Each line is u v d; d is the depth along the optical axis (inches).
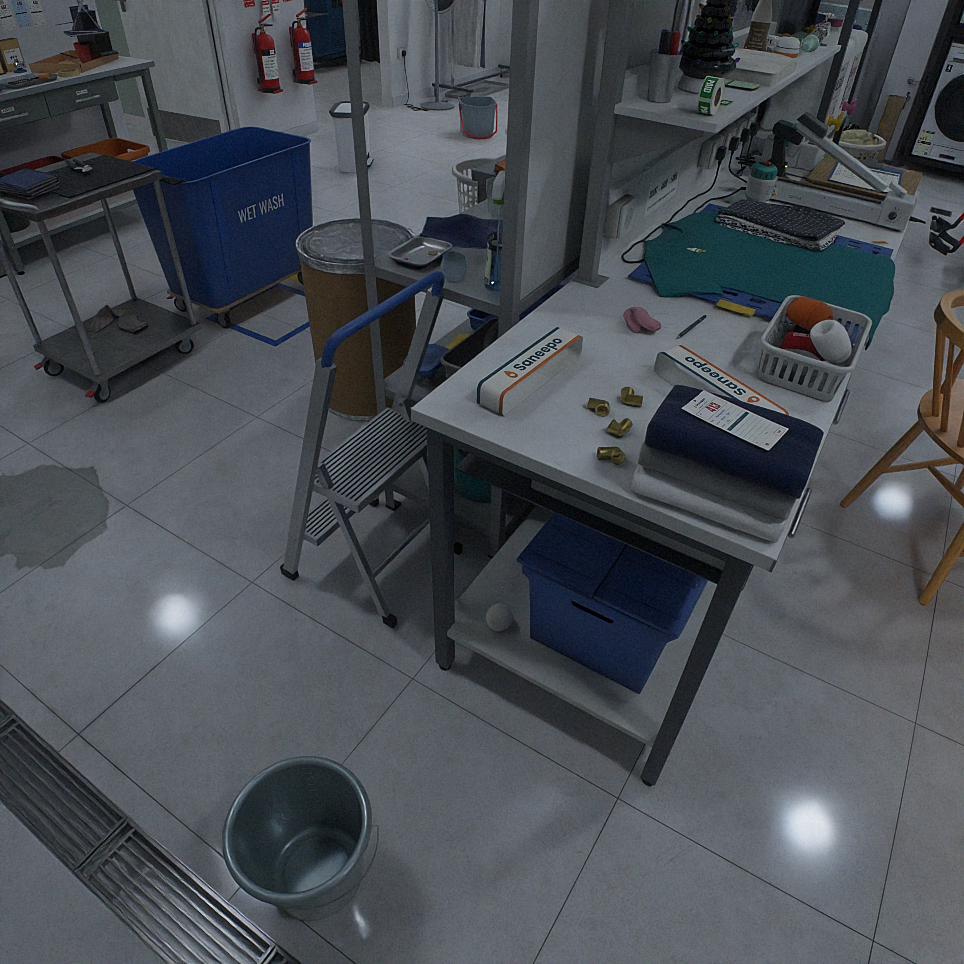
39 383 113.08
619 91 57.28
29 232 142.04
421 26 249.50
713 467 40.93
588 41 57.10
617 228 67.30
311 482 68.81
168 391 112.23
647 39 66.97
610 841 61.81
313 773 56.52
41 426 104.42
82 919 55.11
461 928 56.12
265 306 134.61
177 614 79.07
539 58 51.72
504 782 65.72
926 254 167.03
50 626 77.04
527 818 63.20
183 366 117.91
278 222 125.42
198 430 104.75
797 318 56.99
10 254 139.86
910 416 113.74
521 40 49.26
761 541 42.53
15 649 74.52
